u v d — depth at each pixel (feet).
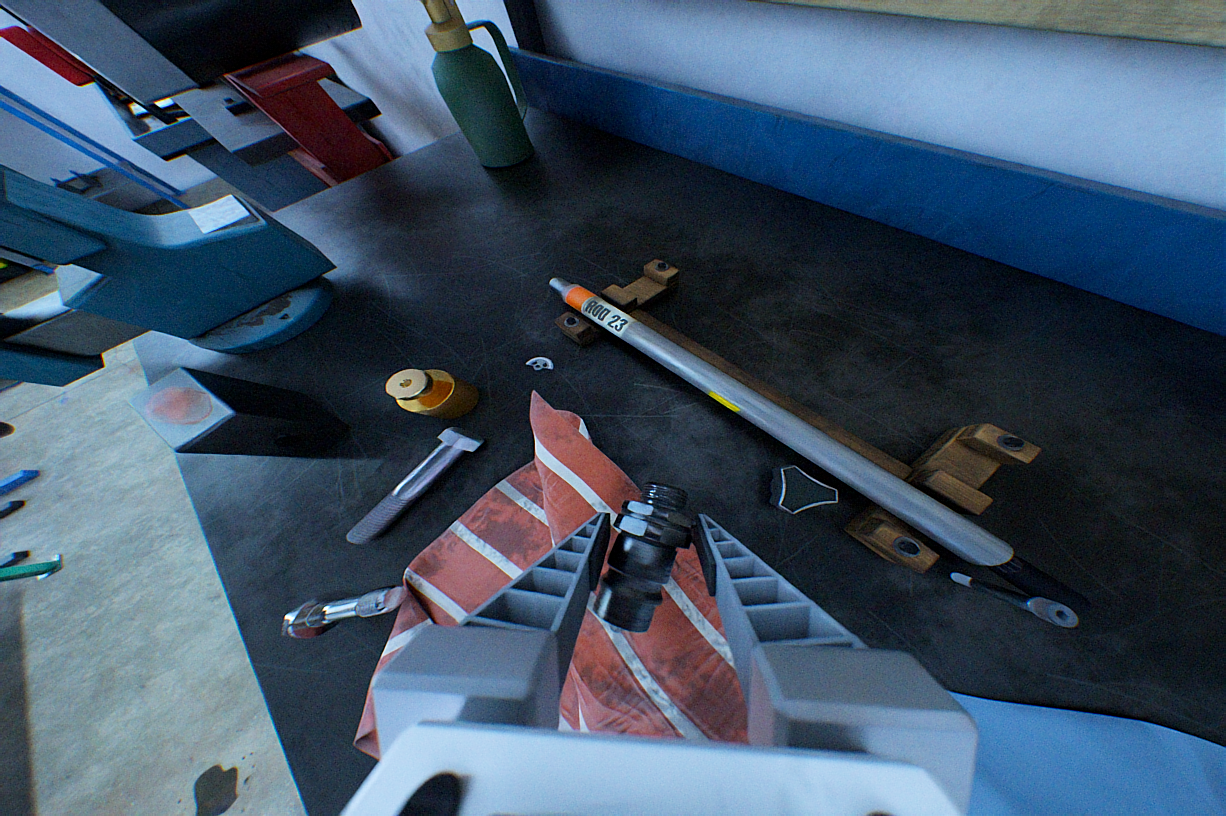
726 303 0.783
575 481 0.574
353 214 1.146
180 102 1.920
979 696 0.430
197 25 0.950
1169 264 0.587
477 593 0.548
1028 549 0.498
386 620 0.546
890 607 0.483
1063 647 0.443
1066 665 0.435
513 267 0.925
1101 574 0.475
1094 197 0.580
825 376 0.667
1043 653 0.443
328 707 0.499
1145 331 0.639
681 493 0.350
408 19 1.623
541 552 0.567
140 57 0.944
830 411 0.631
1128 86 0.532
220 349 0.847
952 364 0.649
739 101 0.852
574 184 1.086
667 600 0.487
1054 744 0.376
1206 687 0.412
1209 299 0.589
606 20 0.993
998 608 0.469
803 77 0.796
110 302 0.682
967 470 0.524
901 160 0.716
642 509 0.322
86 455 4.318
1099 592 0.466
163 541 3.639
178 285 0.725
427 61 1.818
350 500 0.652
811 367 0.679
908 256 0.790
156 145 2.688
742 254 0.853
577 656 0.467
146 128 3.108
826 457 0.498
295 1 1.015
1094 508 0.513
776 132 0.836
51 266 6.689
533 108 1.384
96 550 3.675
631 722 0.431
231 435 0.545
